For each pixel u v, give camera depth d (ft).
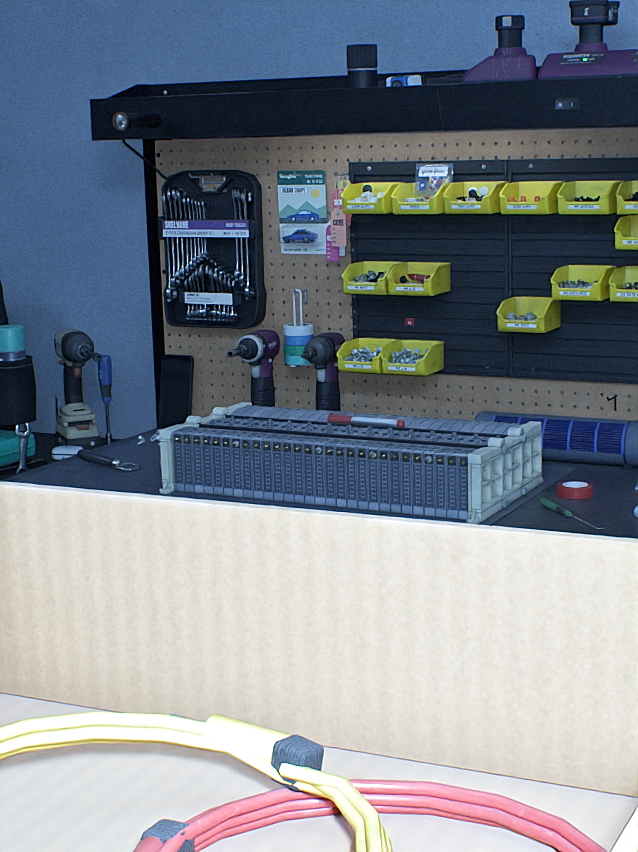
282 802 1.193
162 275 10.399
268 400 9.945
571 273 8.996
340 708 1.339
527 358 9.267
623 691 1.221
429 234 9.388
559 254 9.024
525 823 1.153
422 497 7.924
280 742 1.188
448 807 1.193
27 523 1.452
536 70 8.519
